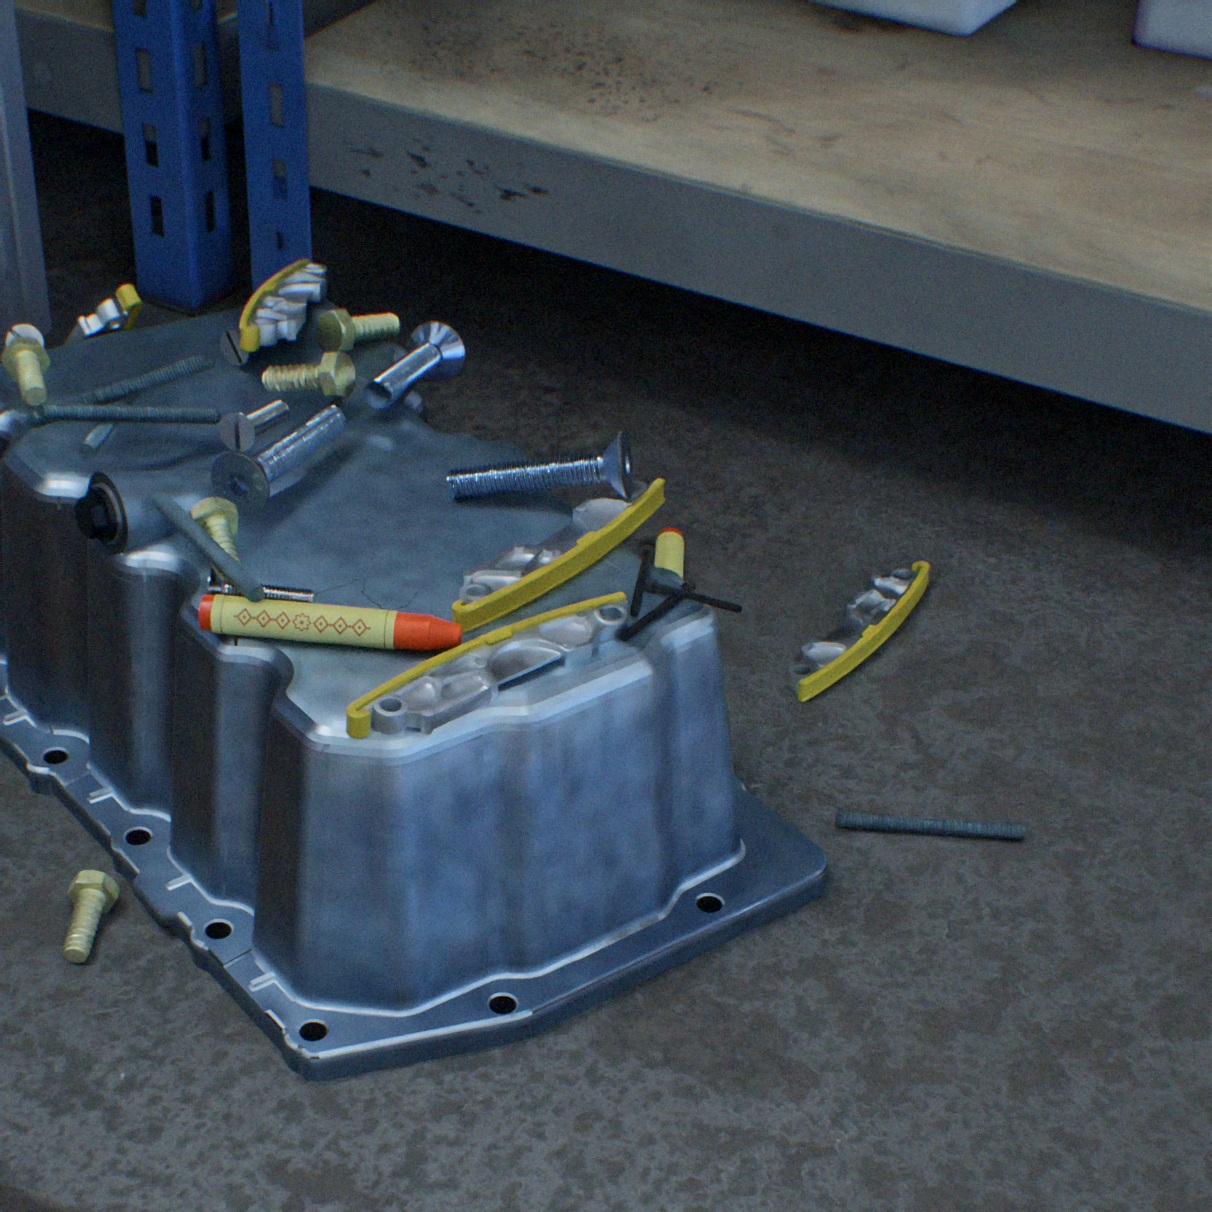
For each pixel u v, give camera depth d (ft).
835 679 3.128
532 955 2.599
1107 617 3.272
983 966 2.698
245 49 3.589
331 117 3.581
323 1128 2.481
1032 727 3.065
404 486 2.758
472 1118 2.496
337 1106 2.506
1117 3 3.892
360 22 3.768
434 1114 2.499
